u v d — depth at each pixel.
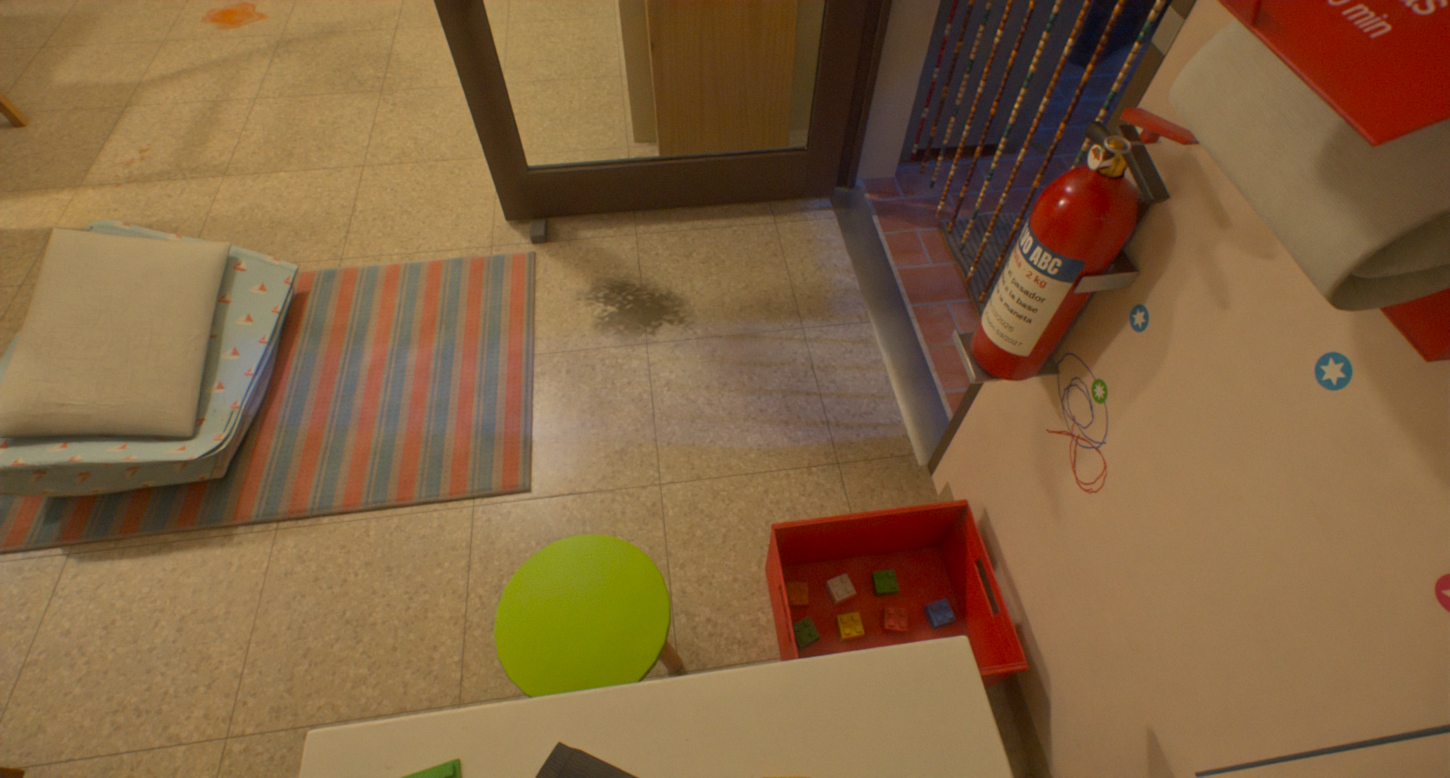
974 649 1.274
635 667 0.990
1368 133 0.284
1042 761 1.138
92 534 1.376
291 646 1.270
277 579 1.340
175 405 1.381
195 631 1.282
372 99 2.223
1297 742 0.647
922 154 2.120
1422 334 0.450
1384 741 0.459
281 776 1.153
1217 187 0.669
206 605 1.309
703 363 1.654
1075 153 2.138
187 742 1.179
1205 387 0.711
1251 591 0.681
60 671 1.238
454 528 1.406
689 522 1.423
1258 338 0.642
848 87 1.710
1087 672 0.982
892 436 1.550
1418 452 0.515
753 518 1.431
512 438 1.519
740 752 0.751
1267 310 0.629
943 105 1.939
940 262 1.860
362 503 1.425
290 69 2.308
